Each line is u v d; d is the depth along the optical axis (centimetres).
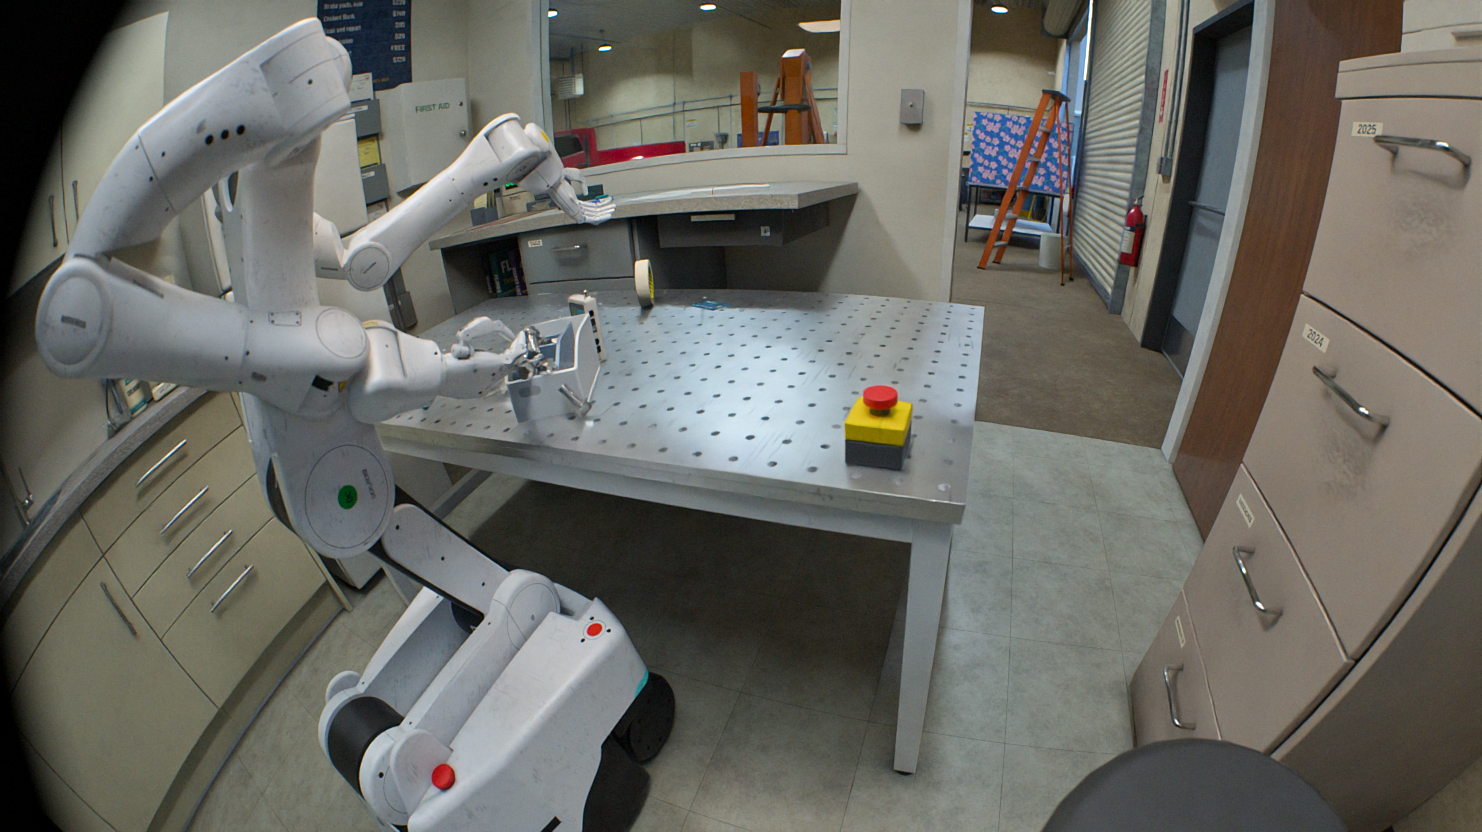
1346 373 49.4
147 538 35.4
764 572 144.1
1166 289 299.5
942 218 167.9
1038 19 902.9
